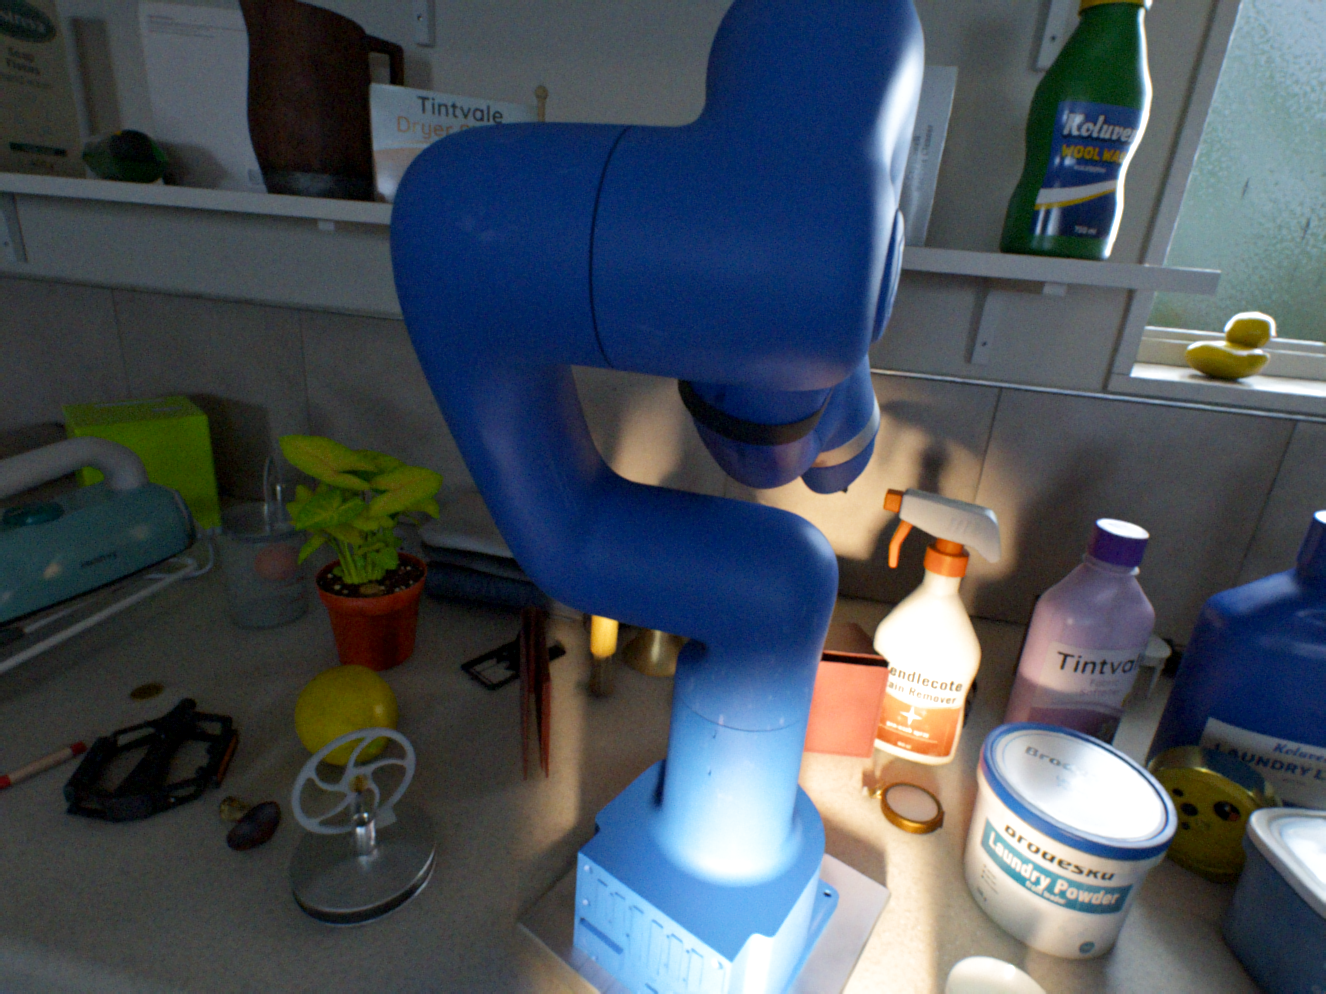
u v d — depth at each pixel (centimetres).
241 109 80.7
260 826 48.5
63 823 50.6
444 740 61.6
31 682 64.5
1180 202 71.9
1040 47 70.1
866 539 89.8
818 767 62.0
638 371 23.8
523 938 44.2
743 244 19.3
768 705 36.6
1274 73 80.2
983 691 74.9
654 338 21.4
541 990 42.2
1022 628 88.4
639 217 20.0
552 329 22.4
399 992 41.4
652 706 68.2
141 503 69.2
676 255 19.8
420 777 57.3
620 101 80.8
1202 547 81.9
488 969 43.1
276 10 67.3
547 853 51.4
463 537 79.9
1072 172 57.3
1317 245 84.3
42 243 102.2
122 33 90.2
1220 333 88.9
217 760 54.3
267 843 50.3
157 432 87.5
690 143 20.5
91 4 89.9
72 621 74.0
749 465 41.6
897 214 20.7
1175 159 70.9
